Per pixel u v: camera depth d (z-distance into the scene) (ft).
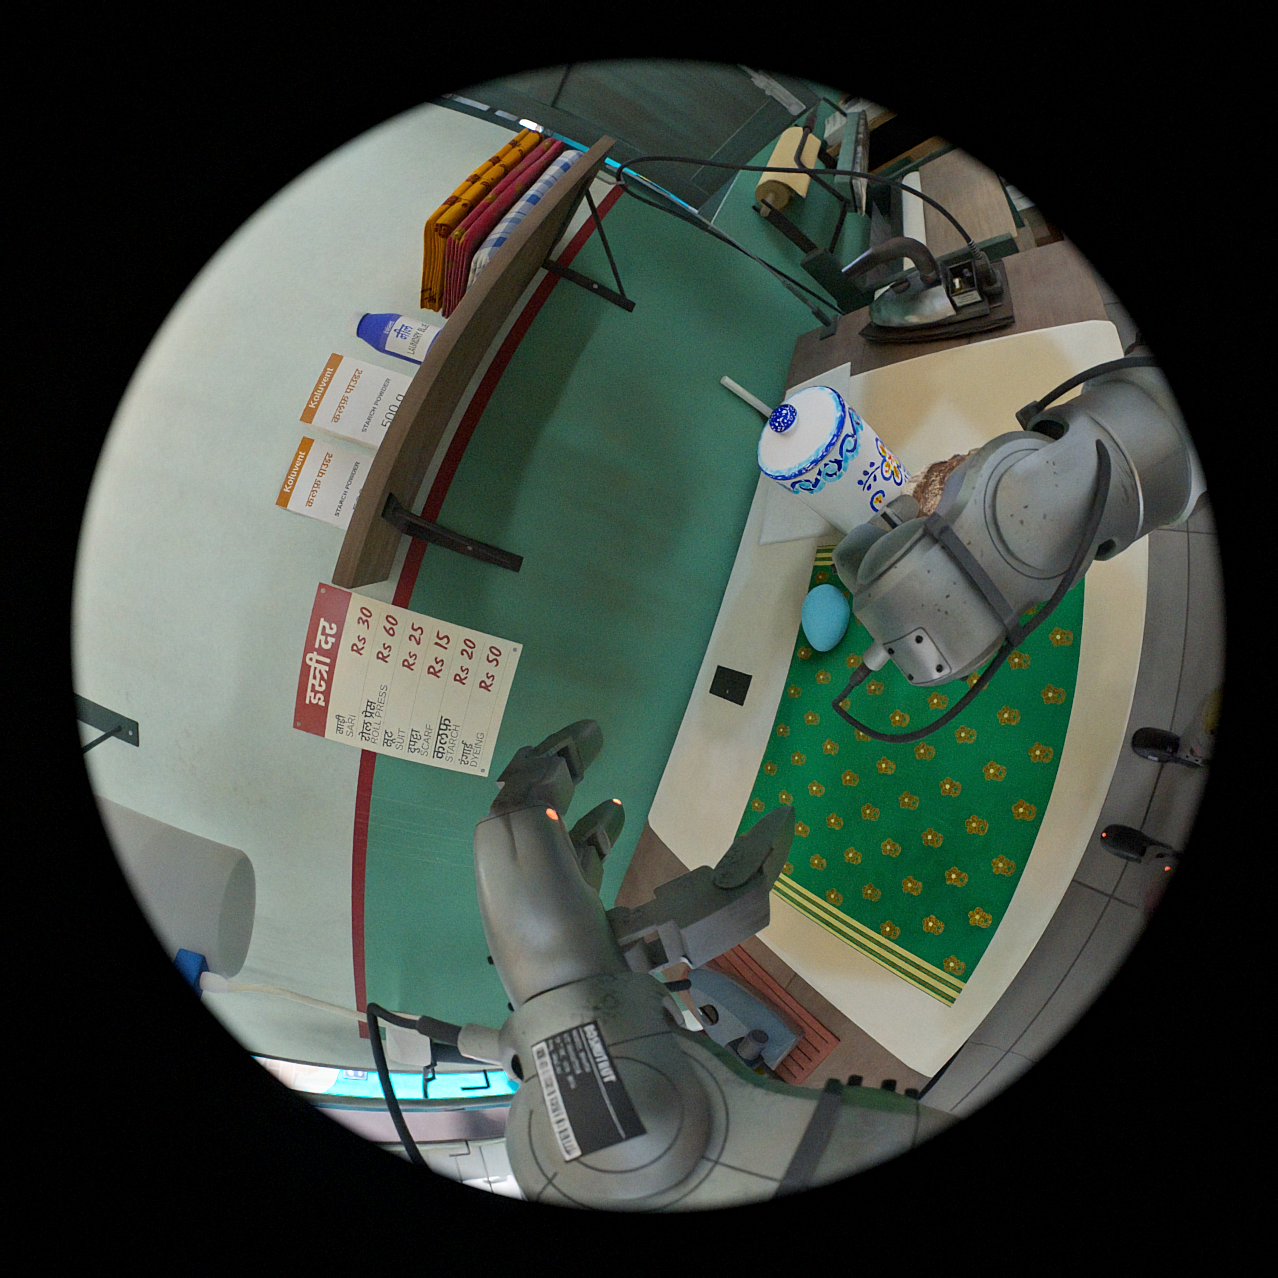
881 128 1.782
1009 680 0.923
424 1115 2.344
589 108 1.168
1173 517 0.215
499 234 0.956
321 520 1.153
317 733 1.526
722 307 2.165
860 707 1.364
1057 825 0.670
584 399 1.905
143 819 0.581
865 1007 0.890
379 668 1.651
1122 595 0.643
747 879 0.408
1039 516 0.274
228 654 1.271
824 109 2.281
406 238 1.251
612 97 1.076
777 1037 1.037
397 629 1.670
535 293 1.653
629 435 2.052
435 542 1.692
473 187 0.834
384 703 1.680
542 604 1.996
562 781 0.589
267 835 1.410
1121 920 1.231
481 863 0.378
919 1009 0.747
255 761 1.375
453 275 1.087
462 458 1.693
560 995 0.243
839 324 2.049
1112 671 0.644
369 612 1.596
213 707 1.242
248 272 0.890
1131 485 0.210
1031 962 1.680
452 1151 2.085
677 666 2.413
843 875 1.195
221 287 0.837
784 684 1.733
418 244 1.293
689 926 0.357
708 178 1.615
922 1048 0.664
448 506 1.707
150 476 0.905
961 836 0.906
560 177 0.964
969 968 0.697
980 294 1.040
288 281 1.028
